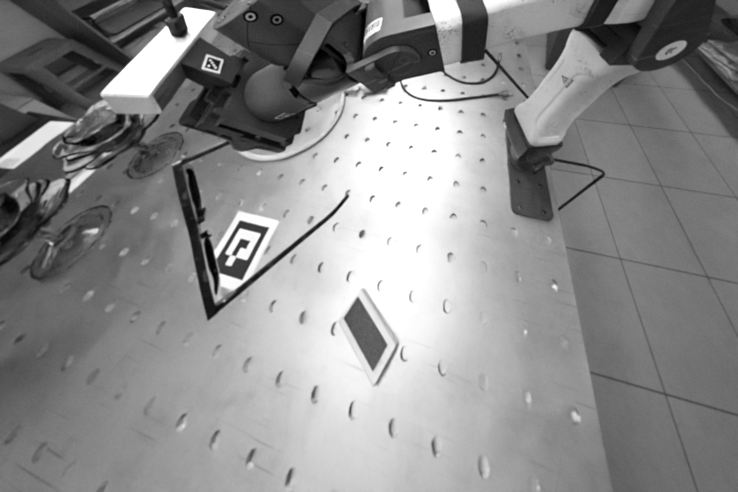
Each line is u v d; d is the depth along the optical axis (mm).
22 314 366
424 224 414
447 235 401
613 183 1140
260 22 157
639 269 922
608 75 257
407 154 505
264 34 161
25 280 395
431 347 316
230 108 202
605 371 759
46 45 1570
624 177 1155
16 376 322
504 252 380
